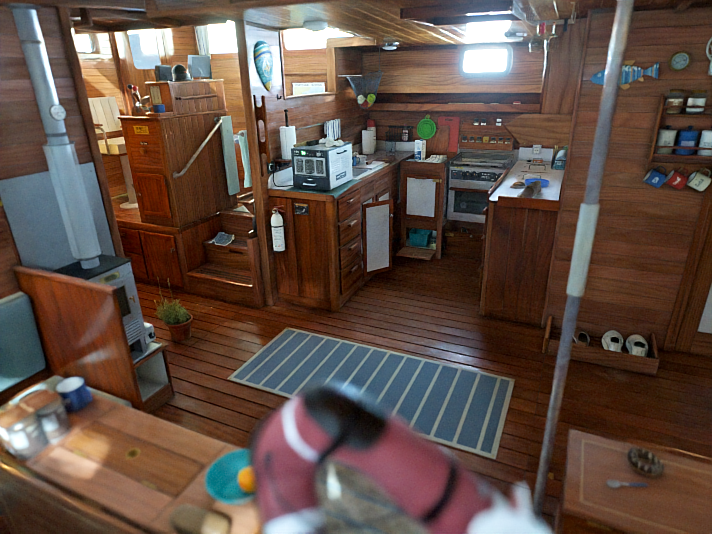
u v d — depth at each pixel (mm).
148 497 1266
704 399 2688
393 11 2753
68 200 2150
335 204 3428
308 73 5126
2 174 2057
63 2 1866
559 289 3308
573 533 1528
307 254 3662
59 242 2319
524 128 3031
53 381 2260
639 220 2941
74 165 2127
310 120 4015
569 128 2923
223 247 4089
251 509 1224
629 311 3163
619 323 3219
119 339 1991
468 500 653
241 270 4080
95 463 1381
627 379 2874
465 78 4393
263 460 709
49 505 1349
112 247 2595
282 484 697
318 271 3677
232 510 1222
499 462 2302
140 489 1291
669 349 3134
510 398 2736
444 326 3511
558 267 3256
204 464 1369
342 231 3602
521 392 2784
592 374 2928
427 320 3600
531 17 2757
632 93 2718
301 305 3868
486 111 4422
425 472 645
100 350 2086
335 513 2052
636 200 2907
